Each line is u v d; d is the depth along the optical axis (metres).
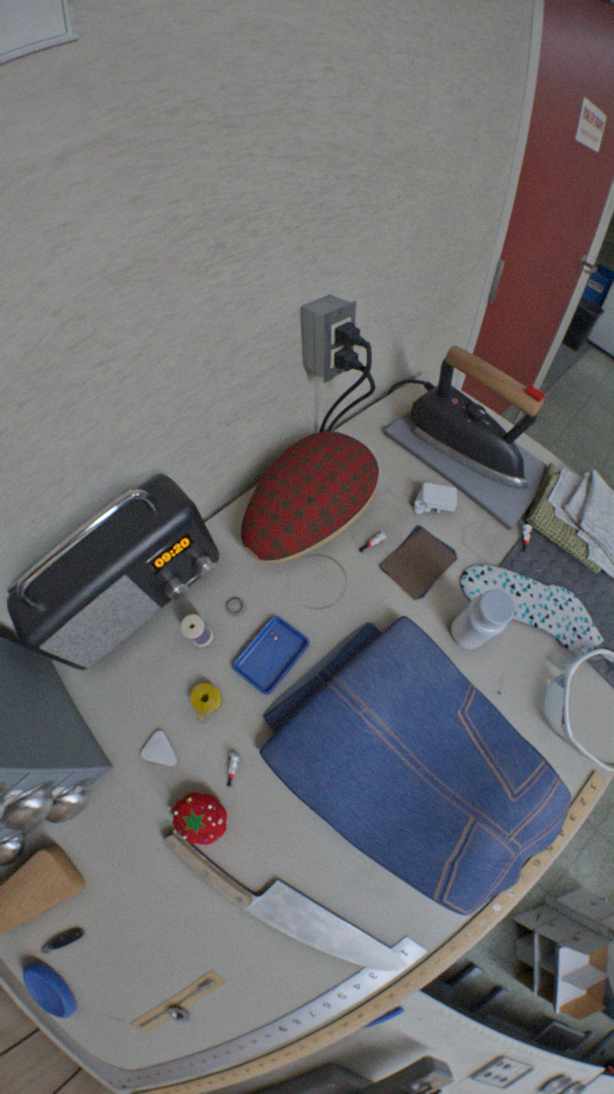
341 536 0.561
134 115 0.148
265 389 0.503
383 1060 0.251
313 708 0.410
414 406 0.599
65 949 0.273
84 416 0.338
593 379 2.137
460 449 0.591
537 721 0.427
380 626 0.498
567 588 0.507
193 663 0.480
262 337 0.432
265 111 0.201
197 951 0.299
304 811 0.394
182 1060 0.186
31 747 0.290
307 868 0.360
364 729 0.394
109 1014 0.221
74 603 0.363
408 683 0.418
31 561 0.398
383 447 0.638
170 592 0.456
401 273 0.501
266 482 0.509
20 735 0.287
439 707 0.413
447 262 0.547
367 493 0.517
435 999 0.324
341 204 0.342
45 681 0.417
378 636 0.456
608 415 1.963
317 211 0.333
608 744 0.400
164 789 0.404
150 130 0.167
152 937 0.304
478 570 0.521
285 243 0.345
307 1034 0.230
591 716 0.421
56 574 0.372
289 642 0.488
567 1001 0.453
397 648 0.440
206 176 0.233
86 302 0.257
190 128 0.184
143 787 0.404
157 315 0.318
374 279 0.477
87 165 0.163
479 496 0.574
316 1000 0.262
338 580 0.530
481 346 0.905
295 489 0.491
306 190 0.302
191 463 0.503
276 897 0.334
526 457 0.612
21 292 0.208
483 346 0.914
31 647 0.348
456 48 0.177
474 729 0.402
